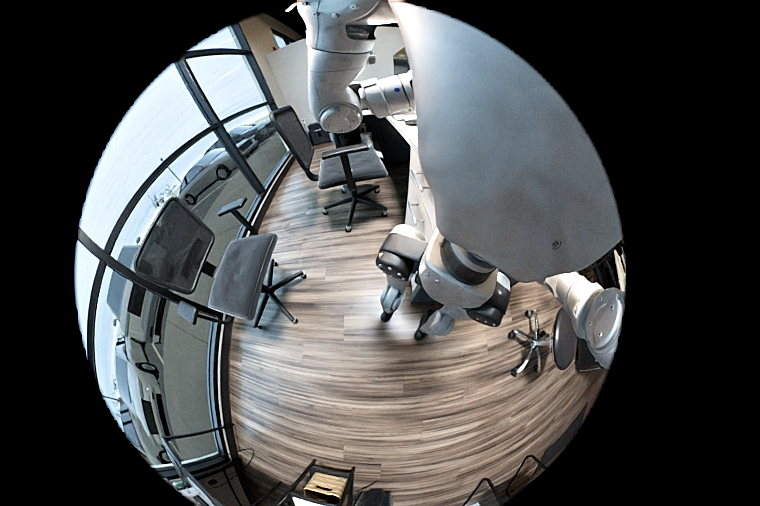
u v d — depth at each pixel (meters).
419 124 0.064
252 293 0.628
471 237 0.109
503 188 0.055
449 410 0.583
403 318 0.892
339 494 0.255
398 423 0.623
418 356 0.780
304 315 1.022
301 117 1.938
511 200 0.056
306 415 0.728
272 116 0.423
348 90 0.115
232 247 0.787
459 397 0.603
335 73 0.069
